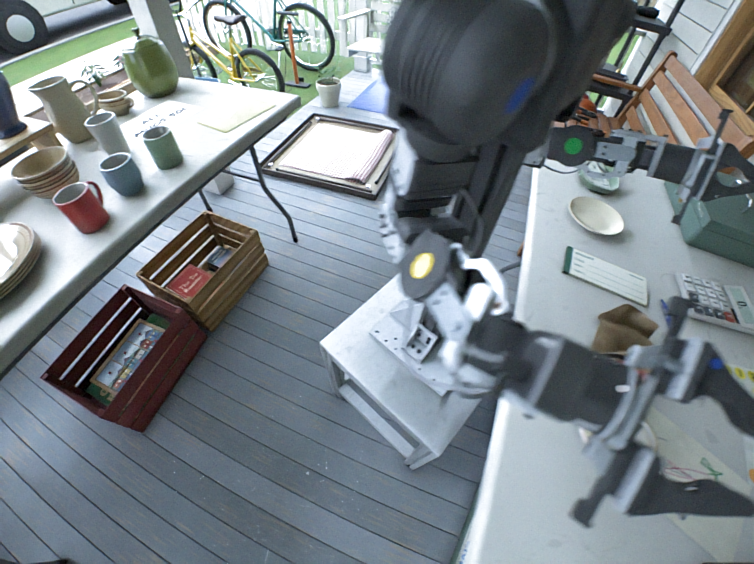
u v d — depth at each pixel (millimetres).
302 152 2187
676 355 186
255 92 1175
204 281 1353
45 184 699
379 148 2180
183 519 919
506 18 165
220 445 1068
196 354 1276
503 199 451
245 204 1863
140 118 1049
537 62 189
